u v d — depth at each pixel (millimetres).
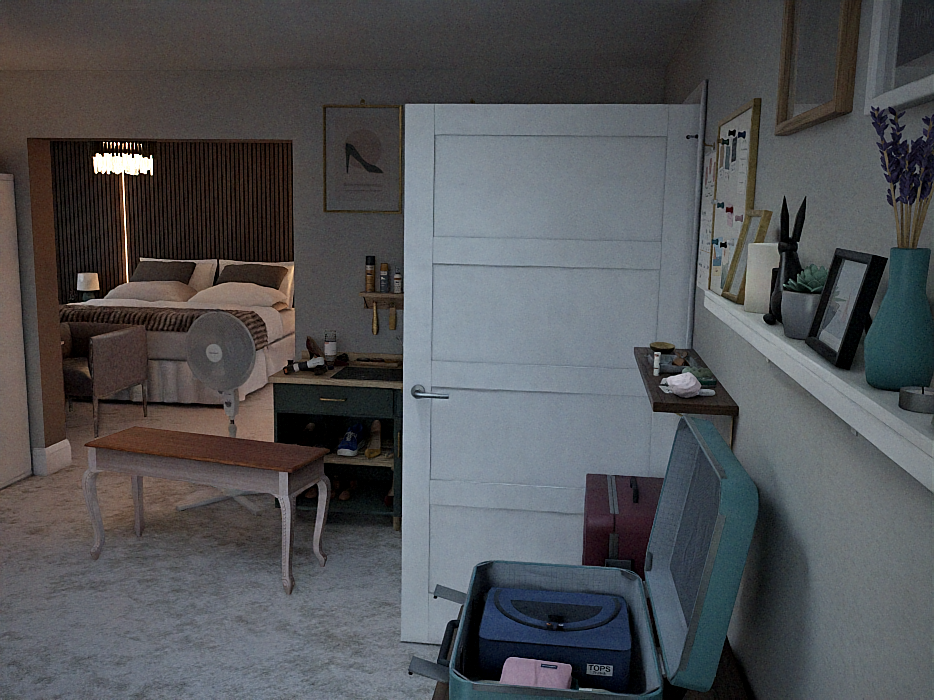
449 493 3244
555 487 3183
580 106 2965
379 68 4673
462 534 3271
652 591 1827
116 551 4204
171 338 7138
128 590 3786
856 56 1255
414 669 1589
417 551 3297
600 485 2911
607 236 3027
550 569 1988
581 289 3068
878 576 1083
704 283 2679
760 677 1719
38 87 4977
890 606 1038
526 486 3198
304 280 4929
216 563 4086
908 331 849
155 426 6552
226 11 3348
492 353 3149
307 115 4783
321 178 4825
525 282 3092
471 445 3213
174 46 4123
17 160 5063
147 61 4580
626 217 3008
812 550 1384
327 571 4019
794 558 1494
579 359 3107
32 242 5129
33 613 3560
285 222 8929
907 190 838
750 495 1399
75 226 9261
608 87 4537
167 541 4339
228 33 3782
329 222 4857
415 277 3137
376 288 4877
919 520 961
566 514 3202
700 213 2895
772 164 1800
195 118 4874
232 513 4747
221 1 3183
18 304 5140
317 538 4022
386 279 4772
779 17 1789
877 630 1078
